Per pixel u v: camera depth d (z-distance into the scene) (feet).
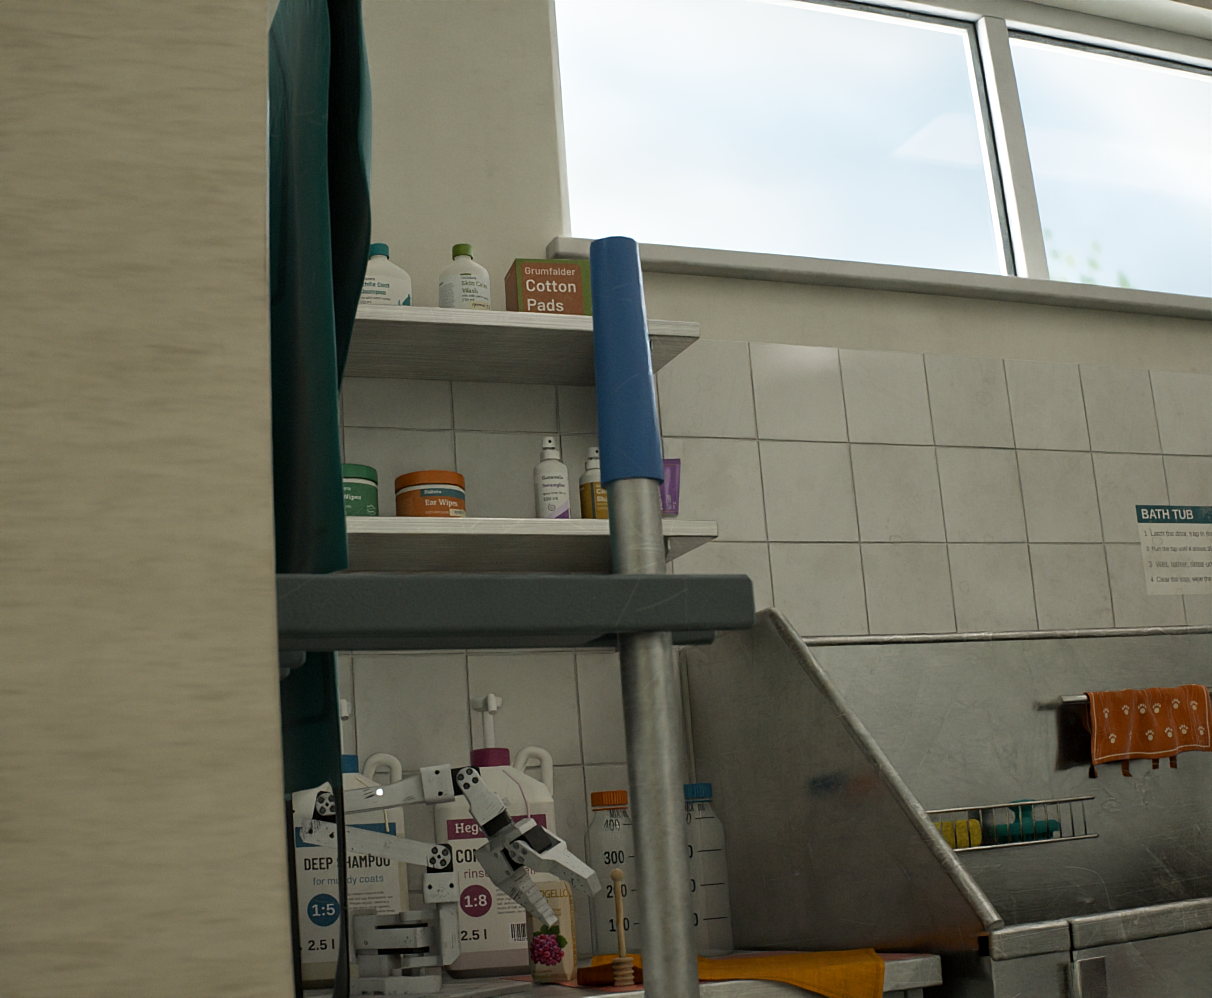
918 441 7.927
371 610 2.046
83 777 1.386
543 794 5.998
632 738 2.205
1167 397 8.613
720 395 7.578
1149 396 8.566
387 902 5.759
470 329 6.449
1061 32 9.499
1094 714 7.684
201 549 1.474
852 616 7.556
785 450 7.636
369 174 2.571
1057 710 7.780
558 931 5.227
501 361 6.879
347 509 6.196
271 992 1.401
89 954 1.351
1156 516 8.380
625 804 6.423
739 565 7.402
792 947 6.173
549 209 7.513
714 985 4.760
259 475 1.511
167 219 1.536
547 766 6.137
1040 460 8.180
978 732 7.584
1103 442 8.367
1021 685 7.736
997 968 4.940
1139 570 8.256
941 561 7.811
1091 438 8.342
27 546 1.415
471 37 7.584
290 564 2.721
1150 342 8.695
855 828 5.755
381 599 2.054
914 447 7.910
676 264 7.559
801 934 6.109
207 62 1.589
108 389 1.476
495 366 6.939
